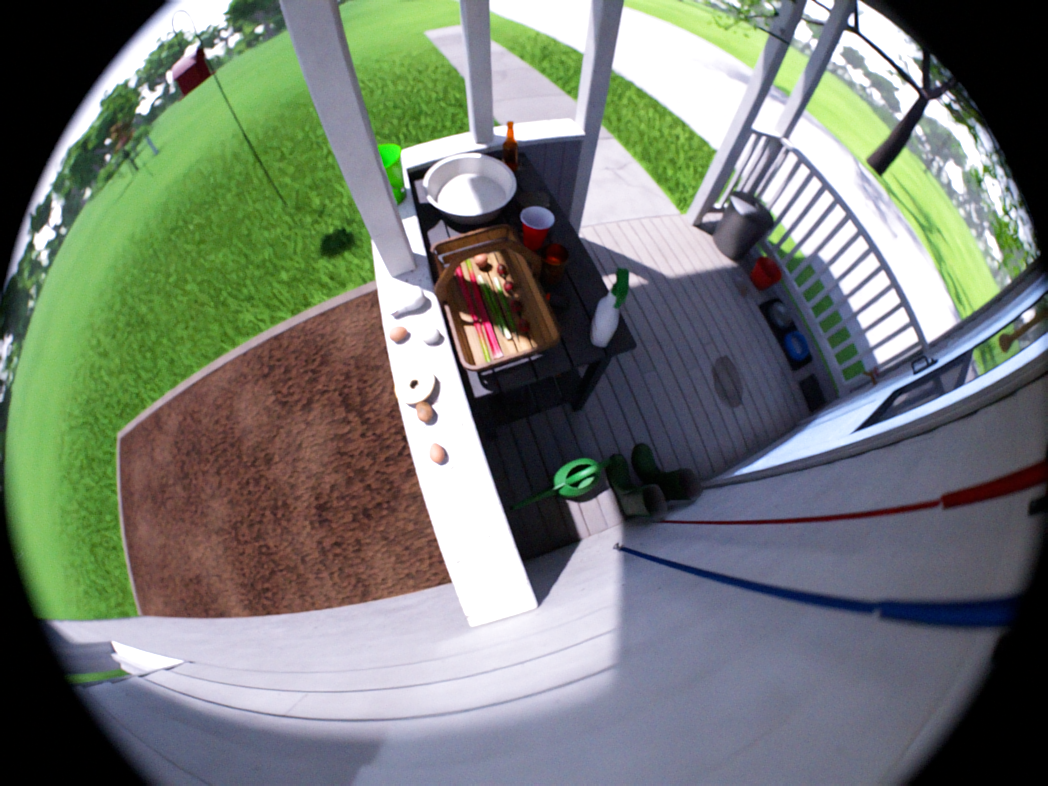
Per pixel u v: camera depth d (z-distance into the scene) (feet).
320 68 0.973
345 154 1.626
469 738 0.799
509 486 5.135
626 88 9.170
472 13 1.833
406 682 1.395
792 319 6.125
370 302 5.966
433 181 3.480
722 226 6.110
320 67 0.967
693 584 1.592
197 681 1.013
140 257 6.967
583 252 3.398
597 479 4.621
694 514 3.282
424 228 3.468
